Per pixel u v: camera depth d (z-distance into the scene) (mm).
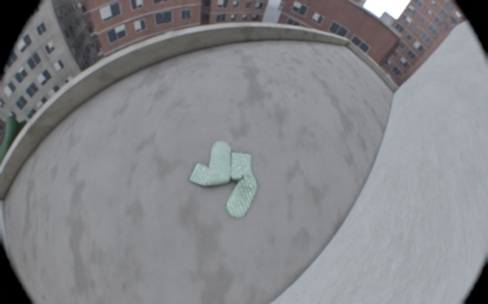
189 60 916
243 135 735
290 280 495
